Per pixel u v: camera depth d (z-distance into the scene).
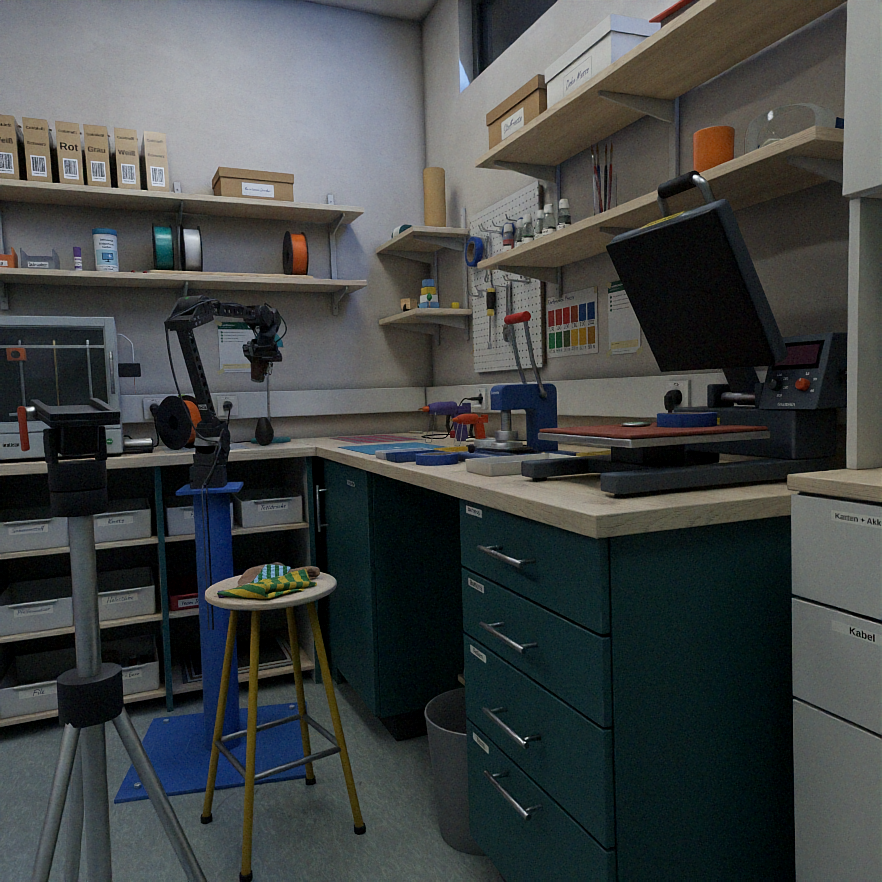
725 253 1.309
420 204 3.437
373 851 1.785
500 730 1.478
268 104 3.153
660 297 1.510
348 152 3.294
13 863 1.805
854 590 1.050
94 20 2.891
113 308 2.962
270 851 1.801
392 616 2.290
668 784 1.193
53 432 0.838
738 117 1.714
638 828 1.174
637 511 1.120
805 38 1.545
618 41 1.753
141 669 2.611
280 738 2.353
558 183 2.401
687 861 1.216
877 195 1.135
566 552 1.212
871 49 1.095
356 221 3.324
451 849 1.783
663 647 1.176
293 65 3.185
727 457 1.798
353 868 1.726
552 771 1.297
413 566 2.309
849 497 1.046
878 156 1.091
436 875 1.692
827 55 1.501
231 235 3.120
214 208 2.963
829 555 1.083
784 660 1.278
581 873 1.229
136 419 2.959
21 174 2.667
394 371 3.429
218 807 2.000
